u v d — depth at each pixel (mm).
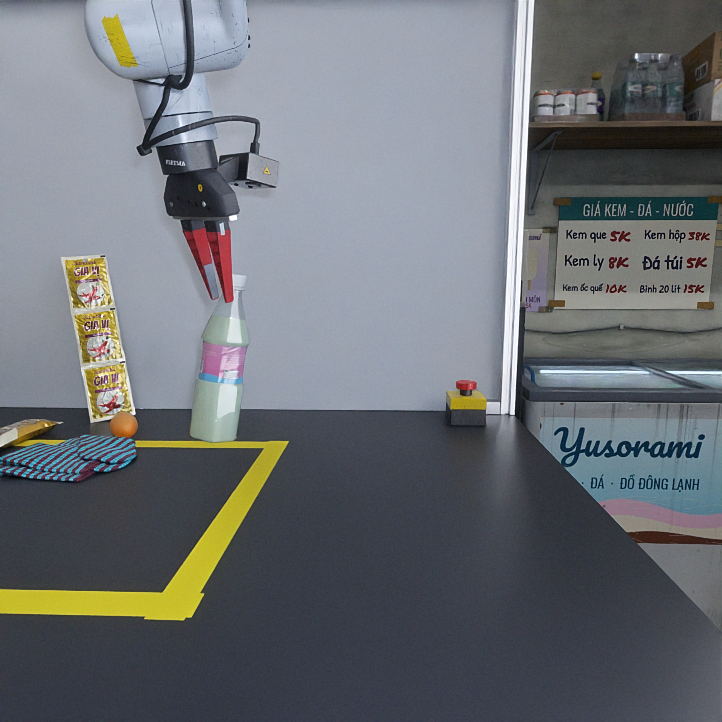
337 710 356
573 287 1975
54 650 413
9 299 1122
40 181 1082
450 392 1064
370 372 1126
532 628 439
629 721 348
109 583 502
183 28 475
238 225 1085
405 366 1122
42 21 1034
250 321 1115
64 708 358
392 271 1091
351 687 376
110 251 1100
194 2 472
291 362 1127
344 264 1092
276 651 412
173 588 494
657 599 478
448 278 1090
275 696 368
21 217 1094
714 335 1988
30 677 385
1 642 422
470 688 375
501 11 1009
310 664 398
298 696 368
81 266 1077
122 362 1081
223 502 680
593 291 1975
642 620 449
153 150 1066
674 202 1915
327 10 1017
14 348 1138
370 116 1045
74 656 406
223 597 481
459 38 1018
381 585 499
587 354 2017
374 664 398
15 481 748
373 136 1051
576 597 481
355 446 901
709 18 1821
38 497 694
